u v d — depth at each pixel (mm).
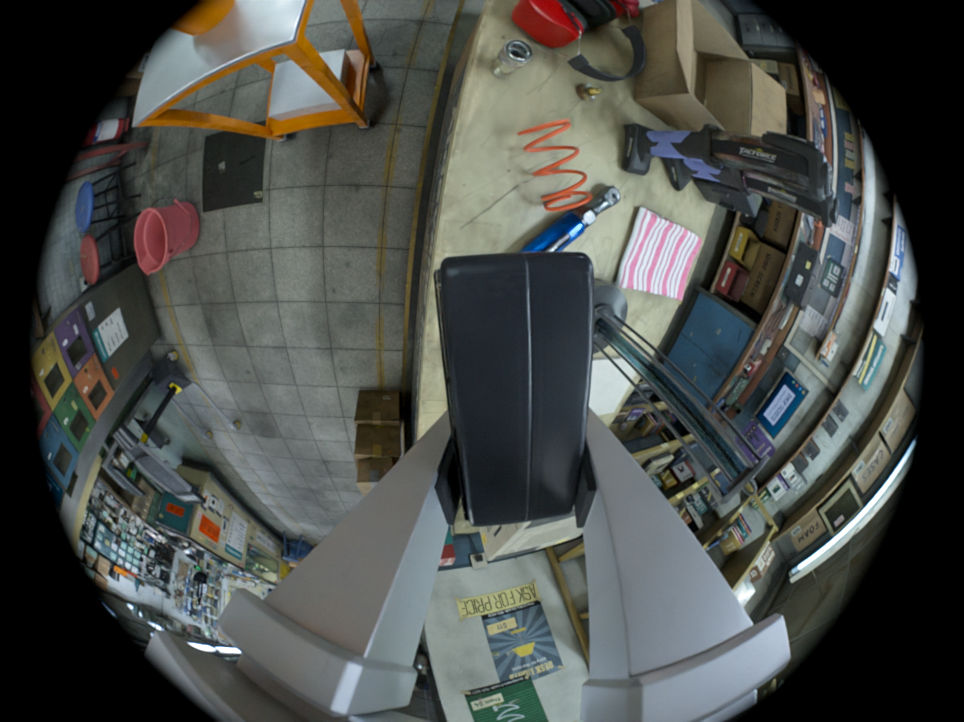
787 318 1187
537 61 224
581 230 363
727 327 1464
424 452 63
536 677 546
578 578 1000
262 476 1991
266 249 1002
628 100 267
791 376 1106
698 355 1743
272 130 565
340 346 1426
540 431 51
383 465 1290
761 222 1214
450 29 576
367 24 469
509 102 266
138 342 727
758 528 1085
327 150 834
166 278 815
